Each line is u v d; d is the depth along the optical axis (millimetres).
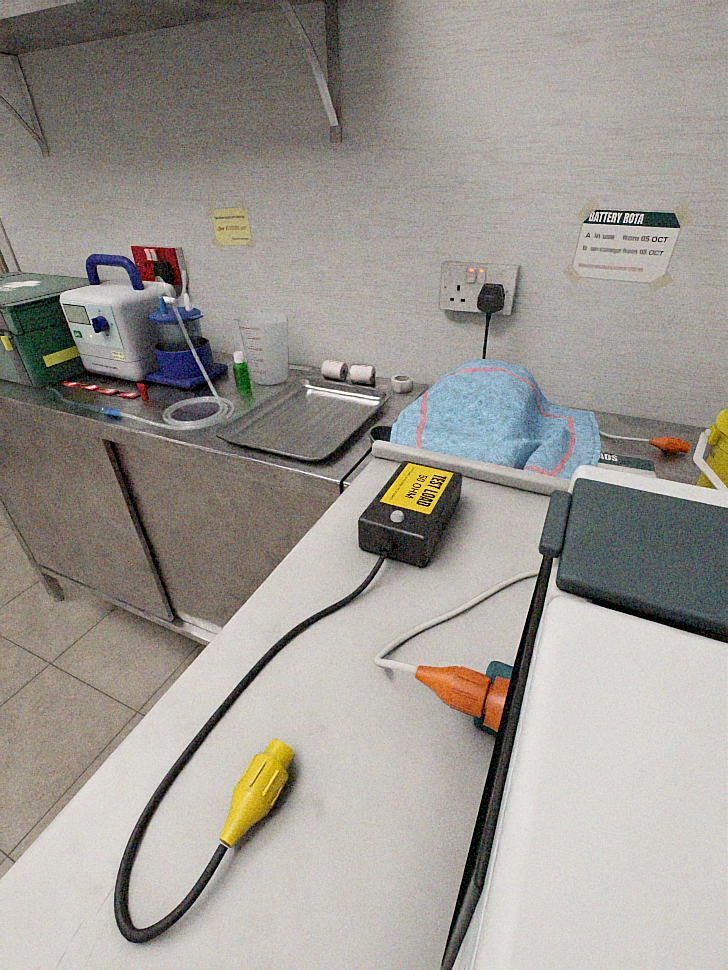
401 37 786
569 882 92
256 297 1173
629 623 144
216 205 1090
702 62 657
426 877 265
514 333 954
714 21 633
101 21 881
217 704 354
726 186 711
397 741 329
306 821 290
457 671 308
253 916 253
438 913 252
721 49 643
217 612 1295
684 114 691
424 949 241
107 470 1116
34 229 1380
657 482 208
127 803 299
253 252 1112
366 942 243
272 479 826
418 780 308
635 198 764
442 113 816
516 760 117
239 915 253
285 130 940
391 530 458
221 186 1060
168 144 1063
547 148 779
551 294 889
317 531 522
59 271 1426
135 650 1570
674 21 648
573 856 96
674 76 675
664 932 86
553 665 133
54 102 1132
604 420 923
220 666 382
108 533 1283
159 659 1539
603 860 95
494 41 739
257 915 253
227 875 268
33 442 1200
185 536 1160
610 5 666
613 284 838
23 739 1327
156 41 957
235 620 420
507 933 87
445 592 444
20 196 1336
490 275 886
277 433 899
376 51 810
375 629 410
